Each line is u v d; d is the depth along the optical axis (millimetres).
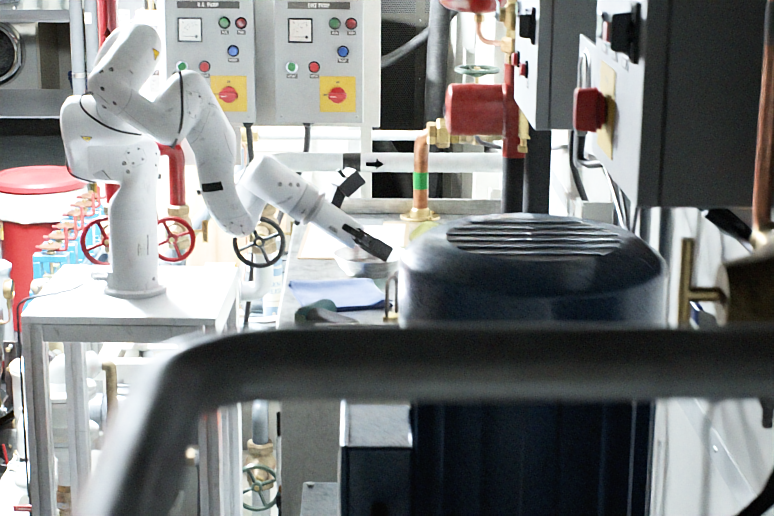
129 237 2936
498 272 1408
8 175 5443
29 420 2896
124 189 2918
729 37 1323
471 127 2862
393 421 1569
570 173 2865
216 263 4253
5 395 4999
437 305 1433
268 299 4129
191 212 4374
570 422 1447
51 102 9065
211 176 2759
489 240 1495
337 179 2870
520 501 1443
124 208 2922
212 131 2721
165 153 3726
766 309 1016
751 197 1361
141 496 300
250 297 3740
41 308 2885
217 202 2774
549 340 400
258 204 2838
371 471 1506
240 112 3668
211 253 4389
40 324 2845
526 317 1394
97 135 2823
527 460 1453
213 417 2888
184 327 2844
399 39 6176
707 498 1740
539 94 2214
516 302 1391
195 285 3048
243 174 2849
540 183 2788
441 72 4509
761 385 401
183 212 3777
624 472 1482
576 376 398
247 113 3669
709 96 1336
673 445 1928
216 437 2899
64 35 10254
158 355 381
